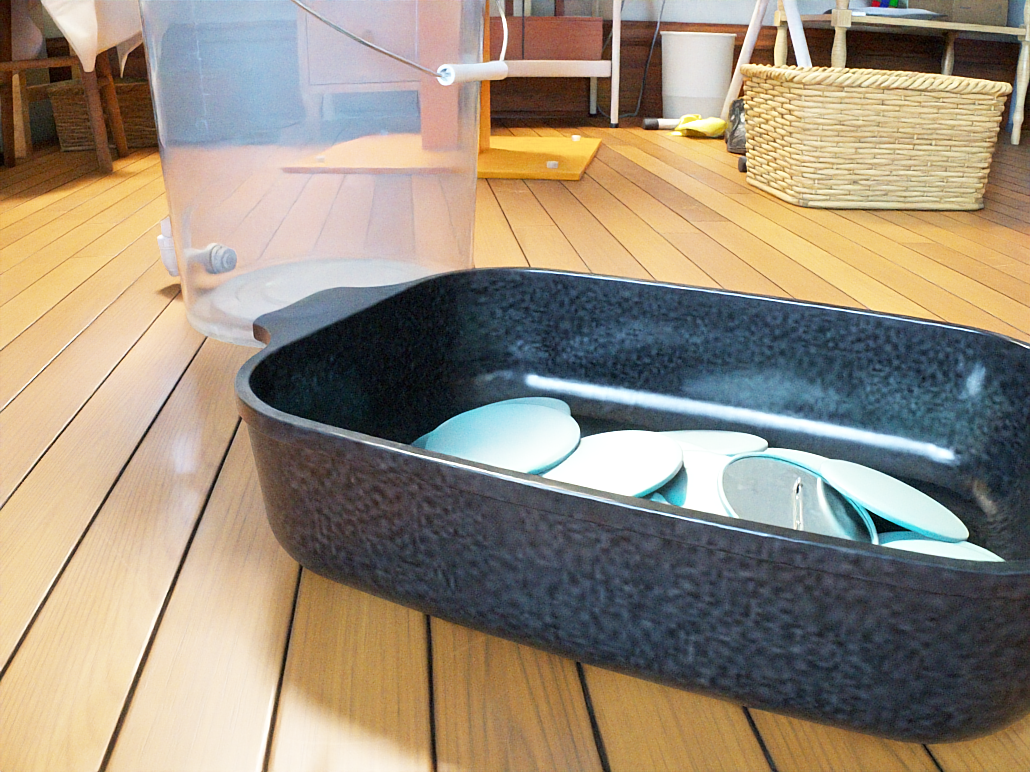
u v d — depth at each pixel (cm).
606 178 145.7
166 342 70.2
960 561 25.0
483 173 145.1
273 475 37.0
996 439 44.9
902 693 27.4
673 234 106.2
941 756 29.0
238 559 41.2
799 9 247.0
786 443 51.0
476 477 30.9
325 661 34.5
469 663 34.5
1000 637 25.7
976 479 45.7
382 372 50.5
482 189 135.3
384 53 59.0
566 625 32.2
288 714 31.6
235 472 49.4
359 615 37.4
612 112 220.8
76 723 30.6
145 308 79.0
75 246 103.6
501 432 45.4
